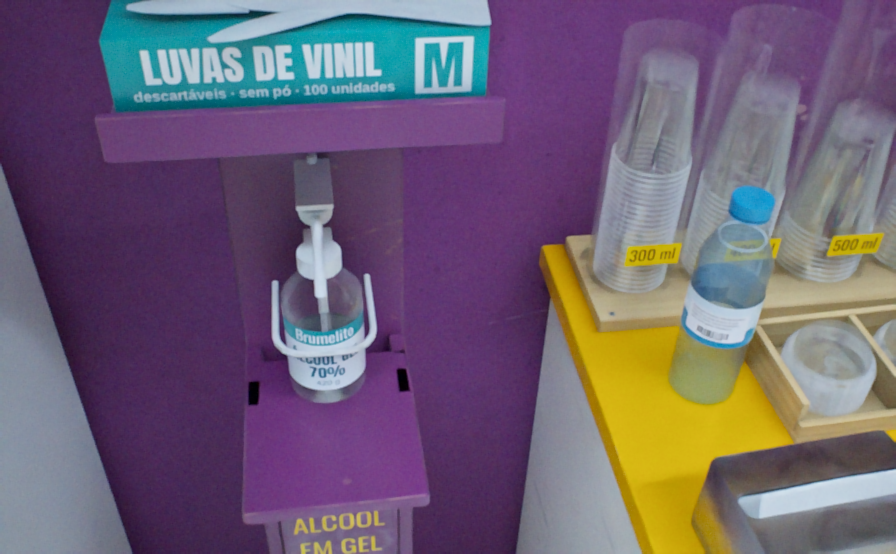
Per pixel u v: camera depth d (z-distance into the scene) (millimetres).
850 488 692
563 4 895
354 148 591
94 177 938
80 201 954
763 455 725
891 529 676
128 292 1040
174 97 564
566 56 933
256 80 565
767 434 853
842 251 955
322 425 803
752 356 908
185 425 1194
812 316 914
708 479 728
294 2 565
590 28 917
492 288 1122
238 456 1249
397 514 955
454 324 1151
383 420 810
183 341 1100
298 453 779
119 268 1016
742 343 827
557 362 1107
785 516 681
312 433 796
